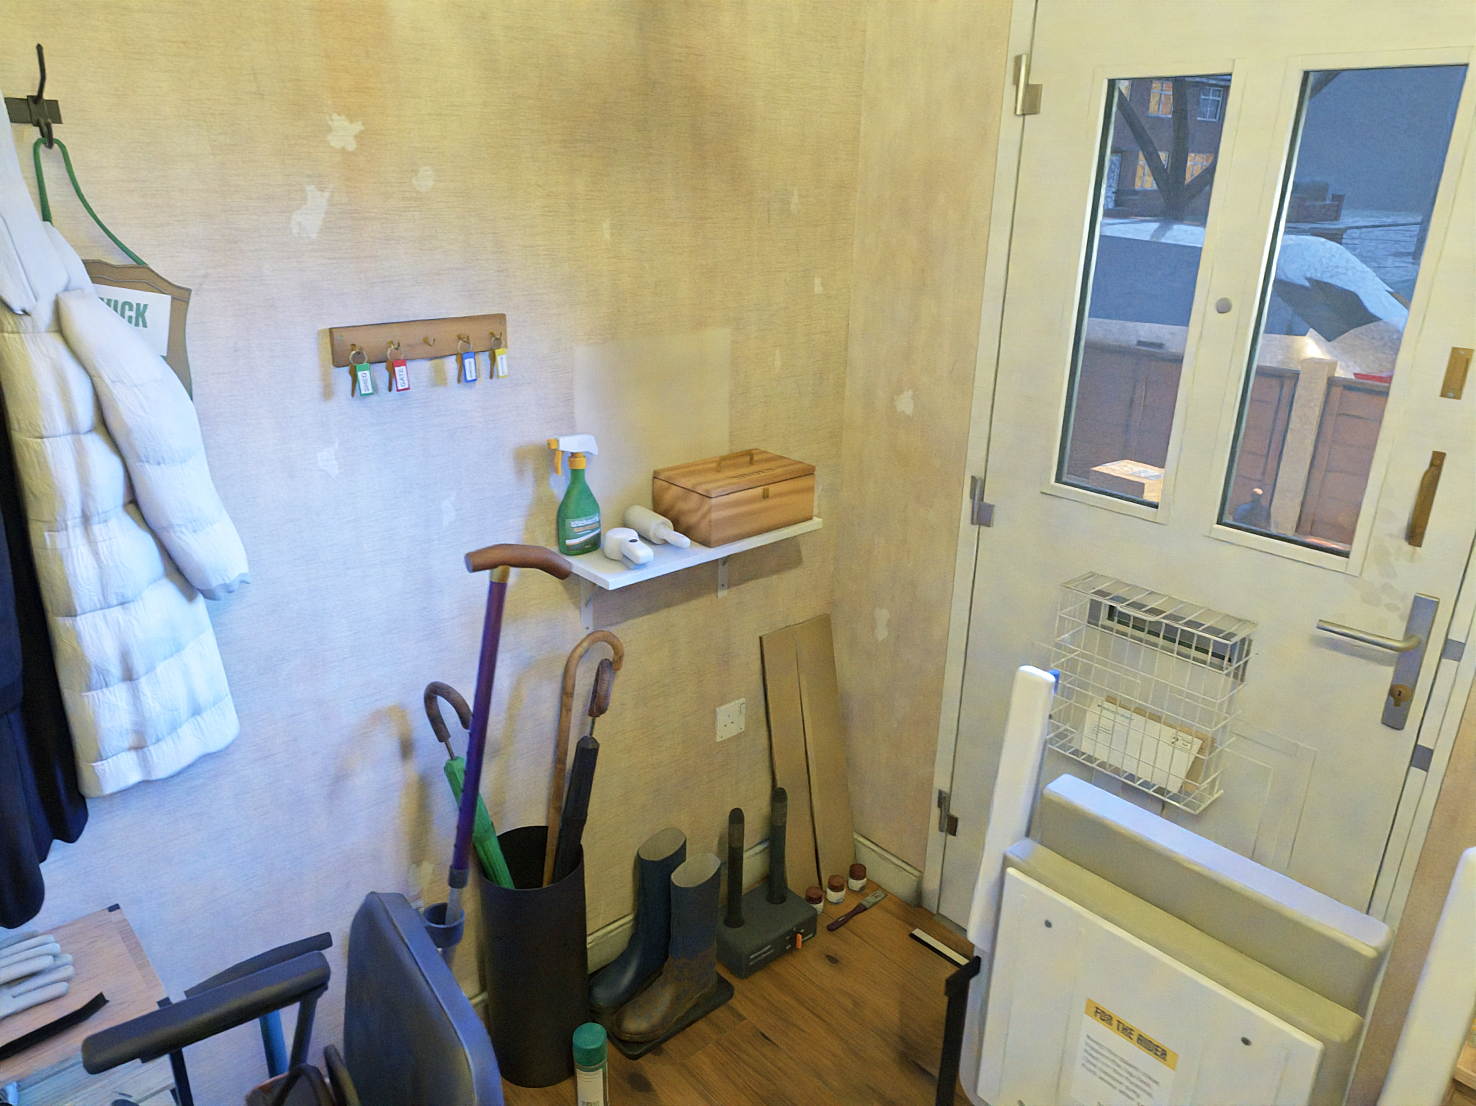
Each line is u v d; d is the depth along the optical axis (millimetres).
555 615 2046
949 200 2104
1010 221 2014
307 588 1695
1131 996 1163
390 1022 1169
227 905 1755
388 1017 1174
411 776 1928
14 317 1235
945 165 2093
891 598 2465
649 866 2255
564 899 1961
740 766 2553
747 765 2570
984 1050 1355
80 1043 1356
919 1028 2252
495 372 1813
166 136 1391
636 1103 2059
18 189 1228
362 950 1251
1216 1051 1097
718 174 2014
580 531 1936
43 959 1440
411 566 1809
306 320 1577
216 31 1396
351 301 1614
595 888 2333
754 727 2547
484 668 1233
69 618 1343
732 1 1926
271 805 1758
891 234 2230
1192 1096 1129
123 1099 1097
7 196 1206
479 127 1673
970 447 2200
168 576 1460
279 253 1526
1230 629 1799
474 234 1717
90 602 1344
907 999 2329
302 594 1692
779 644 2496
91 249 1371
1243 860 1152
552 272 1833
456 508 1836
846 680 2643
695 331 2083
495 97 1677
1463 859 982
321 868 1855
